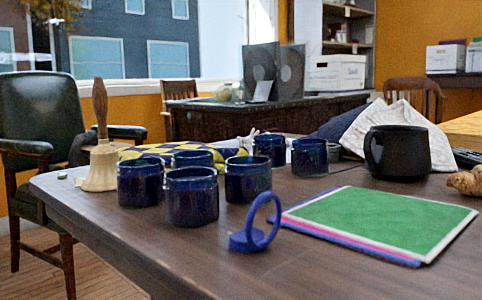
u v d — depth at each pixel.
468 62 4.093
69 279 1.720
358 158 0.771
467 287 0.305
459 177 0.532
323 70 2.893
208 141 2.384
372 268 0.342
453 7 4.359
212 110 2.265
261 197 0.361
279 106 2.276
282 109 2.340
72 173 0.738
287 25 4.569
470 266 0.338
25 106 1.981
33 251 1.896
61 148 2.139
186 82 3.469
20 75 1.992
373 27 5.038
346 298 0.297
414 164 0.594
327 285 0.317
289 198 0.547
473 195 0.527
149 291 0.439
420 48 4.686
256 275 0.336
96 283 1.937
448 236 0.387
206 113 2.354
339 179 0.641
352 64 2.928
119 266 0.493
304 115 2.526
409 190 0.569
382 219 0.438
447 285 0.310
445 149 0.707
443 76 4.165
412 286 0.311
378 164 0.617
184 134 2.570
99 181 0.612
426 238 0.383
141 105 3.247
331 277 0.329
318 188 0.593
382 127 0.683
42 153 1.604
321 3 4.107
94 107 0.616
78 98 2.278
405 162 0.595
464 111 4.400
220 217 0.479
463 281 0.314
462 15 4.300
